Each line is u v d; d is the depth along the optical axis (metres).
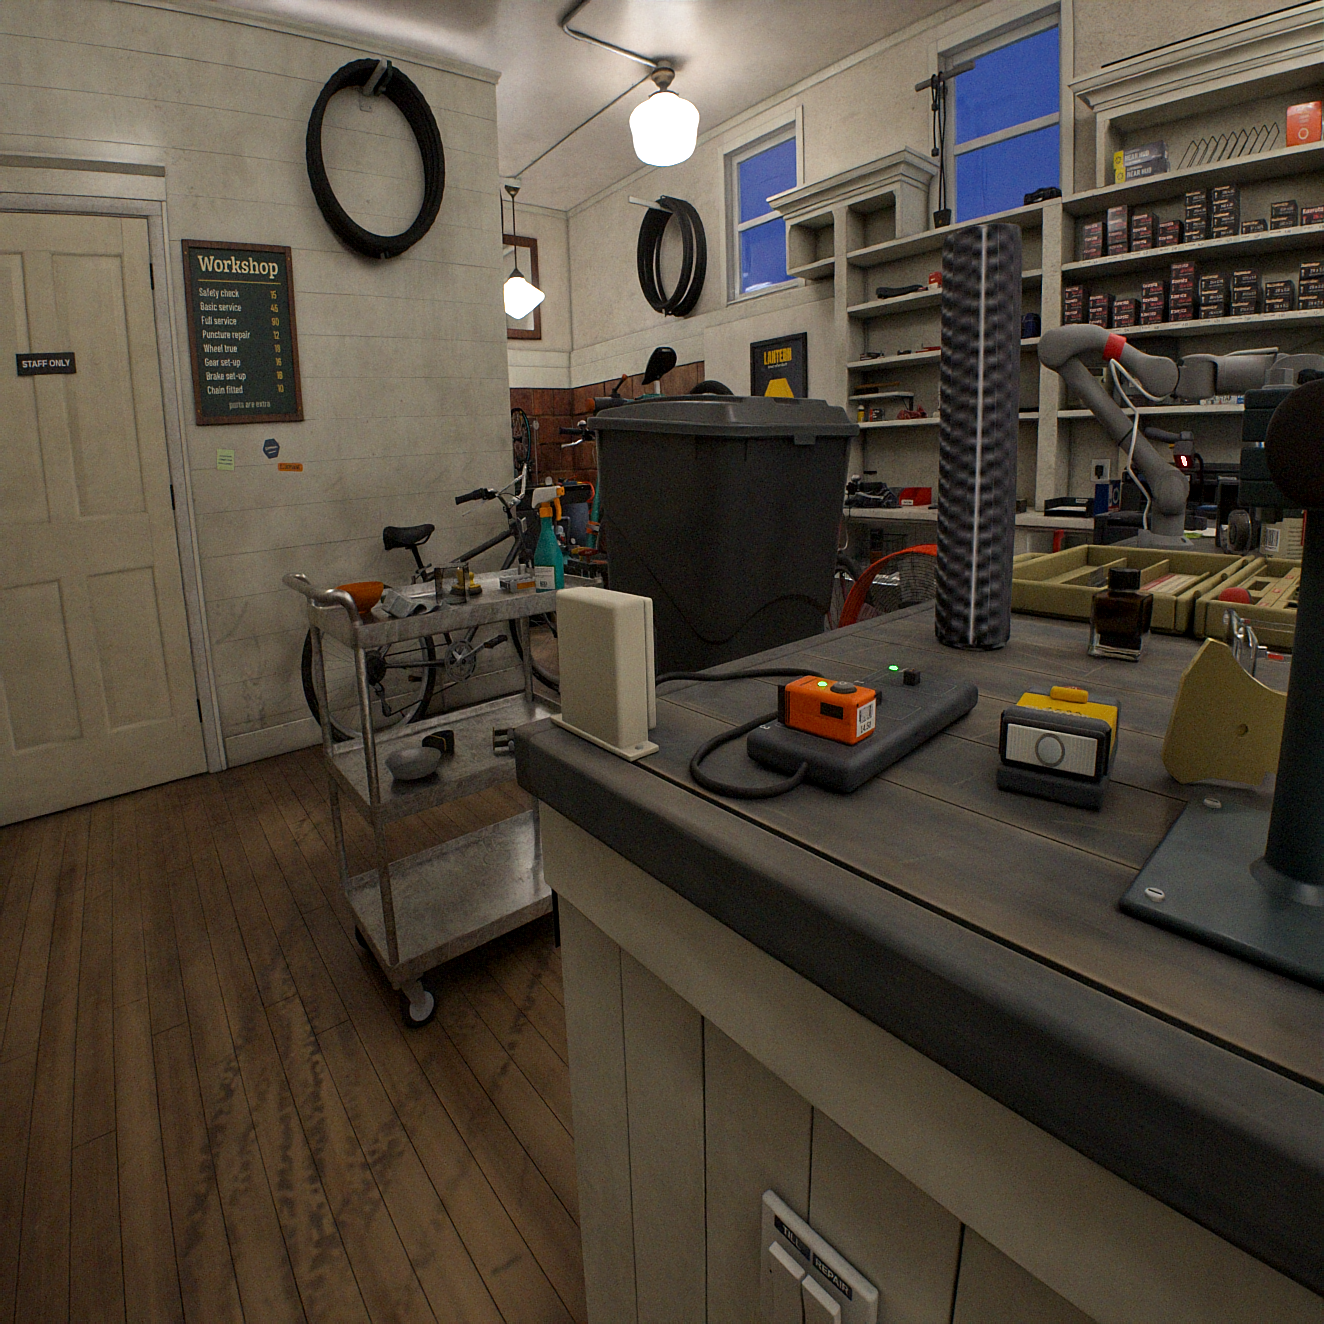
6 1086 1.432
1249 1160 0.204
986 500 0.712
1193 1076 0.224
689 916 0.445
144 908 2.134
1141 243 2.699
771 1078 0.421
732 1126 0.459
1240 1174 0.206
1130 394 2.956
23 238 2.496
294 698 3.400
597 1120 0.616
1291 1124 0.200
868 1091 0.344
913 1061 0.320
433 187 3.375
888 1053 0.331
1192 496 2.631
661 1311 0.571
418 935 1.711
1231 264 2.633
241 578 3.188
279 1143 1.341
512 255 6.032
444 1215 1.205
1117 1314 0.250
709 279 5.042
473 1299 1.067
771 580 1.974
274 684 3.333
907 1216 0.347
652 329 5.504
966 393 0.706
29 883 2.266
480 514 3.928
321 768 3.195
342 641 1.501
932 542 3.926
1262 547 1.308
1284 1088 0.213
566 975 0.625
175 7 2.700
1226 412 2.615
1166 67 2.453
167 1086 1.467
